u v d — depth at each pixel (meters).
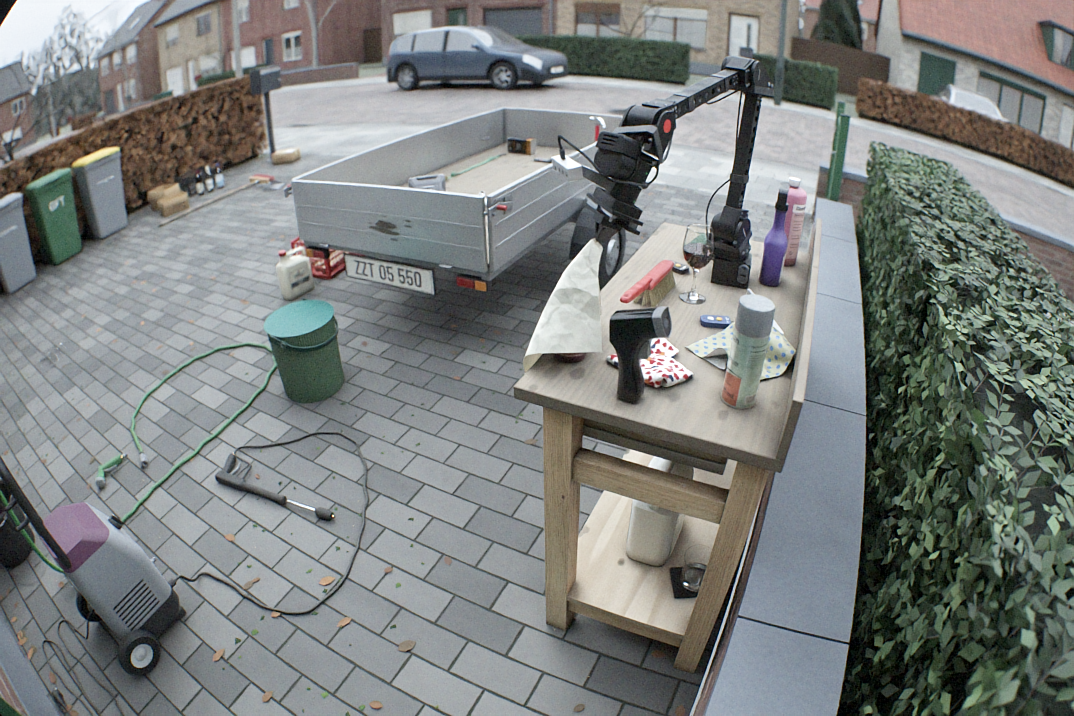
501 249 2.292
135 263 3.805
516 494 1.942
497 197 2.155
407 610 1.535
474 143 3.843
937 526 0.841
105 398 2.297
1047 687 0.397
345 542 1.730
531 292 3.186
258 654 1.345
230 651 1.335
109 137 4.561
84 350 2.682
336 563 1.656
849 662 1.270
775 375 1.110
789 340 1.231
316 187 2.422
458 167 3.583
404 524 1.811
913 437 1.115
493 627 1.505
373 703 1.270
